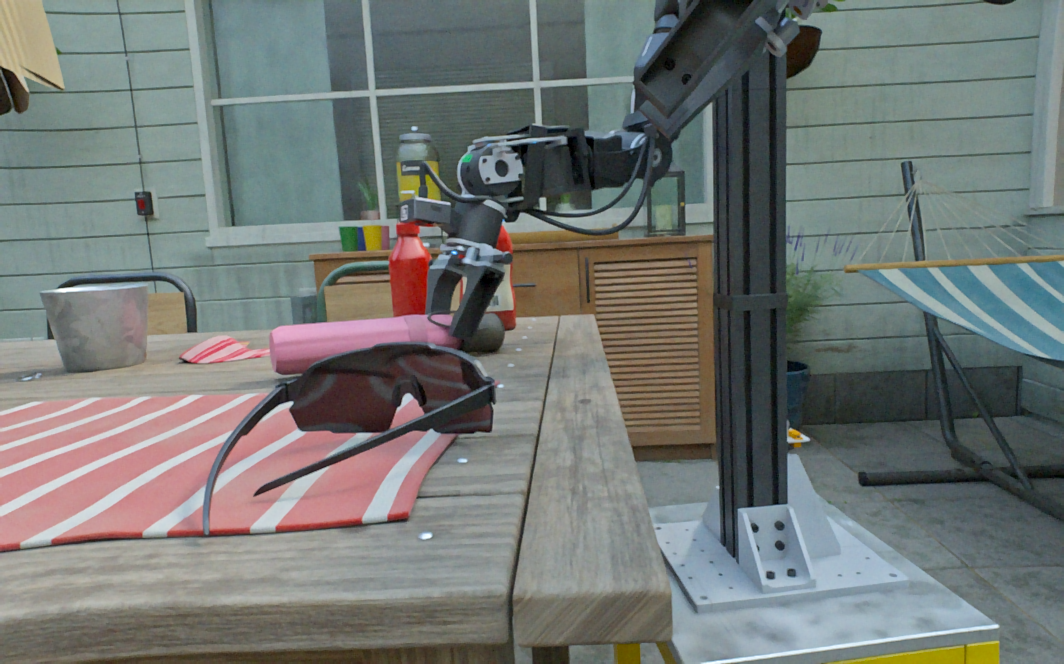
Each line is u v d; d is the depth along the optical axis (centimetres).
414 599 24.8
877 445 269.7
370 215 309.5
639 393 257.2
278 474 38.4
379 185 296.3
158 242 296.4
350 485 36.0
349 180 537.7
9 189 294.5
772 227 75.1
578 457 39.1
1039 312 203.4
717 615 70.6
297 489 35.8
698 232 291.9
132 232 296.0
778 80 72.2
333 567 27.2
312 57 299.2
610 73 300.1
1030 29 278.9
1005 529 191.3
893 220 290.0
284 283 297.9
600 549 27.5
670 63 35.1
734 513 80.3
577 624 24.6
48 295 77.1
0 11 70.5
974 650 66.4
